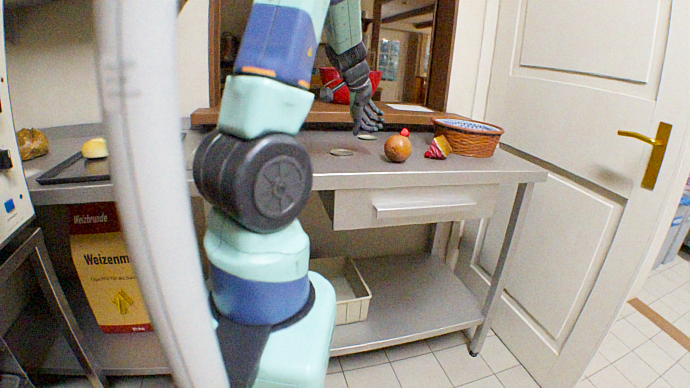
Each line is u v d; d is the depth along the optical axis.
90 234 0.830
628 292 0.836
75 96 0.943
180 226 0.207
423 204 0.874
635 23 0.737
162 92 0.170
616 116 0.854
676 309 1.620
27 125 0.900
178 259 0.210
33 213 0.500
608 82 0.873
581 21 0.922
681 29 0.604
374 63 3.631
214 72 1.106
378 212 0.823
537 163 1.216
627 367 1.241
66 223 1.098
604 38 0.852
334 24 0.559
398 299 1.340
